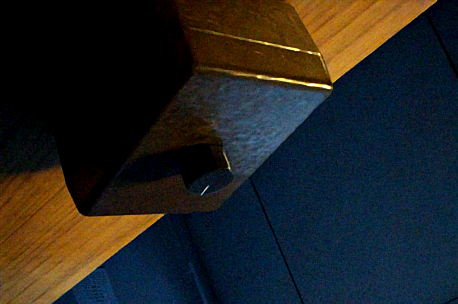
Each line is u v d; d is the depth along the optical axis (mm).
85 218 294
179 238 1789
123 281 1526
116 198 214
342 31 240
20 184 249
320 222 1610
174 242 1732
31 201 263
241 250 1741
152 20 173
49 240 300
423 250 1470
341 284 1584
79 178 211
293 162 1645
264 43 189
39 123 220
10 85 198
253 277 1723
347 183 1566
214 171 202
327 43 243
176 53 168
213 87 178
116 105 189
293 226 1652
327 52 249
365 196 1542
